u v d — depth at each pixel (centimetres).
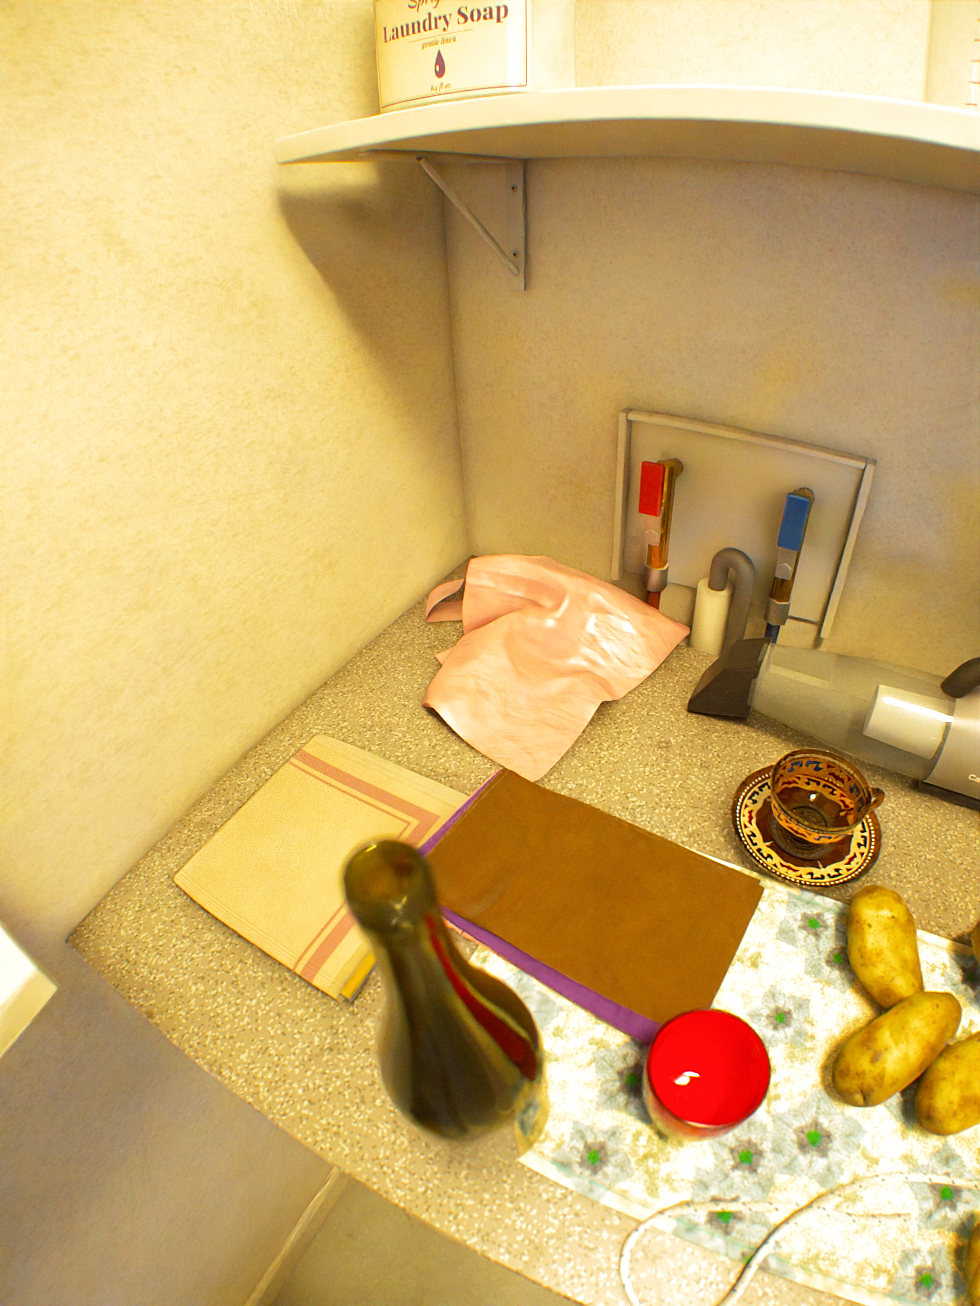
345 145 34.7
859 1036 37.3
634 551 78.3
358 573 69.9
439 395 71.6
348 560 67.6
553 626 68.8
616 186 51.4
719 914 48.1
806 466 62.0
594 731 64.5
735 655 62.6
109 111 26.8
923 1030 35.5
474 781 59.5
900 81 35.9
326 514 62.1
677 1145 36.6
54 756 41.4
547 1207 34.0
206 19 28.3
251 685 60.0
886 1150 35.5
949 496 57.4
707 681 64.2
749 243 50.5
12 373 29.7
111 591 42.5
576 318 62.4
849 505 62.5
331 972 43.2
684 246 53.1
